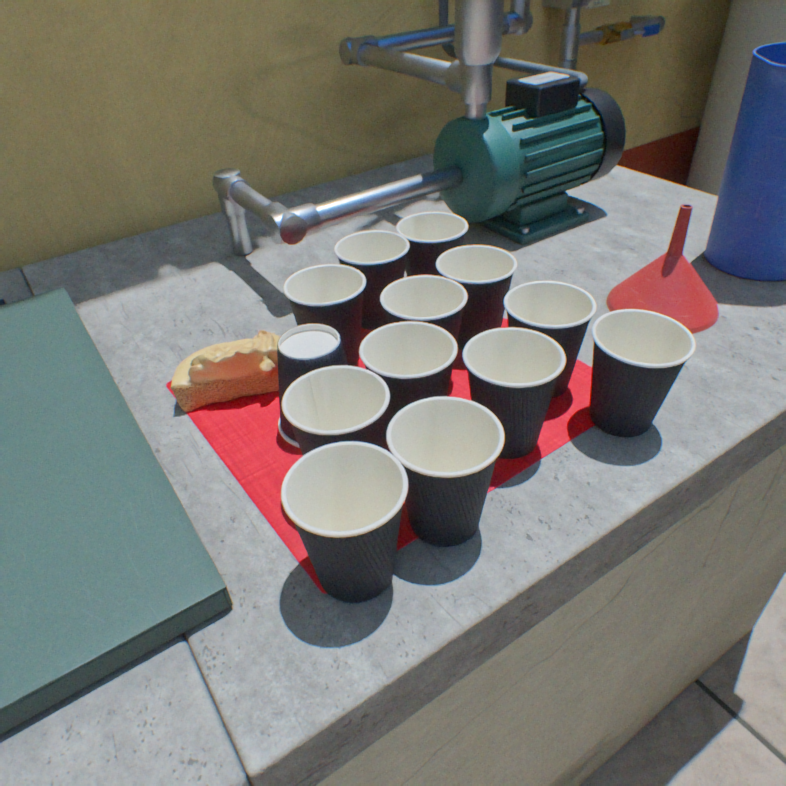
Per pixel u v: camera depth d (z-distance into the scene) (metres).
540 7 1.178
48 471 0.507
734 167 0.703
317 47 0.981
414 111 1.137
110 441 0.532
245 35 0.914
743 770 1.002
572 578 0.472
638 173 1.036
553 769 0.829
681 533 0.623
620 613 0.643
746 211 0.704
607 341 0.543
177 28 0.861
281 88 0.982
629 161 1.551
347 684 0.383
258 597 0.435
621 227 0.876
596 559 0.481
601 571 0.501
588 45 1.291
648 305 0.668
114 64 0.841
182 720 0.371
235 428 0.576
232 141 0.980
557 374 0.469
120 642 0.384
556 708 0.686
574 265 0.794
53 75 0.809
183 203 0.985
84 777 0.349
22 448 0.531
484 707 0.551
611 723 0.891
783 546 0.954
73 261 0.881
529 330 0.516
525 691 0.594
